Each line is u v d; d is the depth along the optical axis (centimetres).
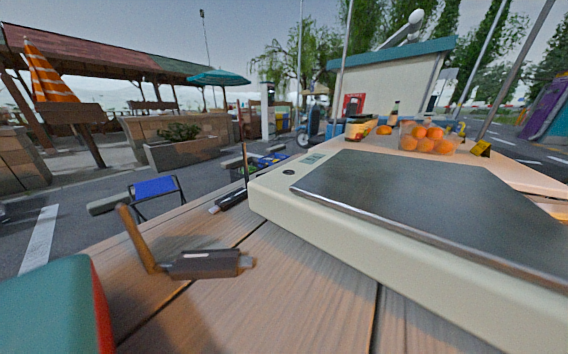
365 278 15.4
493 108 108.4
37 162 189.6
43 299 8.9
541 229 11.5
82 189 180.8
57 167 253.8
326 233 16.1
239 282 15.2
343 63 155.8
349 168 23.5
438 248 11.6
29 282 9.8
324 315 12.7
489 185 17.9
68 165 262.6
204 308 13.2
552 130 351.7
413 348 10.9
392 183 18.7
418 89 536.2
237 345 11.1
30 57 288.8
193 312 13.0
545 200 27.6
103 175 219.6
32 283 9.7
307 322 12.3
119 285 15.1
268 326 12.1
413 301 13.5
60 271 10.4
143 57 547.1
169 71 547.2
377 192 16.8
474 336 11.4
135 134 242.7
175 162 240.4
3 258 96.3
